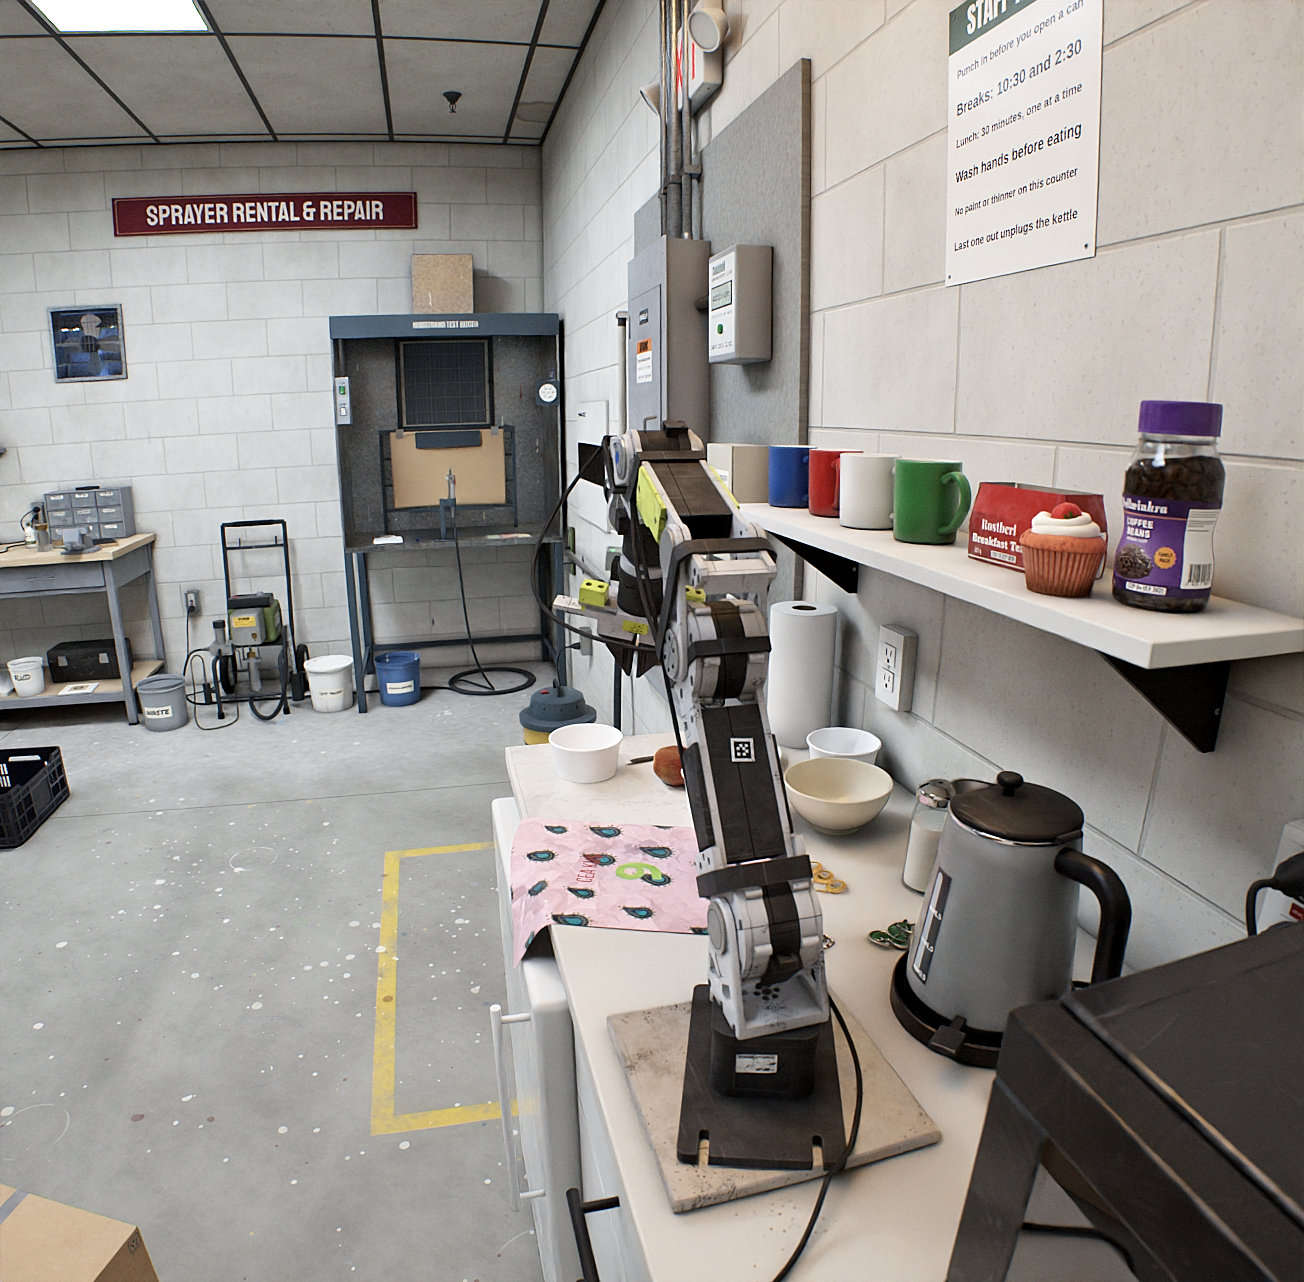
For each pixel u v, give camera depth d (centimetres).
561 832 113.3
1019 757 99.2
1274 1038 34.5
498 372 450.7
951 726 113.5
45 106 327.0
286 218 416.2
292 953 227.8
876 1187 57.3
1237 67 60.0
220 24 272.3
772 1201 56.6
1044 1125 35.6
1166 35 66.1
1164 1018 36.6
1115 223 75.8
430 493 445.3
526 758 138.4
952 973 70.3
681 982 82.4
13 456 412.1
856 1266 51.0
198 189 402.0
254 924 240.8
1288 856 60.9
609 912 94.7
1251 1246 24.9
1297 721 62.1
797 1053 62.3
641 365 210.6
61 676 411.7
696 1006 75.3
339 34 289.4
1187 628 57.9
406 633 492.7
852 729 134.3
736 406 179.7
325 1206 147.5
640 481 79.0
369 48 303.7
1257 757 66.0
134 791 328.1
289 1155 159.0
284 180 411.7
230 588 460.5
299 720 413.1
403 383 437.5
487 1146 164.3
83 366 409.5
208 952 225.9
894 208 114.8
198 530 448.0
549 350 423.7
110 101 330.4
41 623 437.7
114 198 391.5
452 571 490.0
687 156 186.5
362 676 419.3
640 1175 59.2
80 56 284.2
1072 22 76.4
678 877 102.0
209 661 467.7
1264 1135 29.3
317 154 412.2
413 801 326.2
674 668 70.6
